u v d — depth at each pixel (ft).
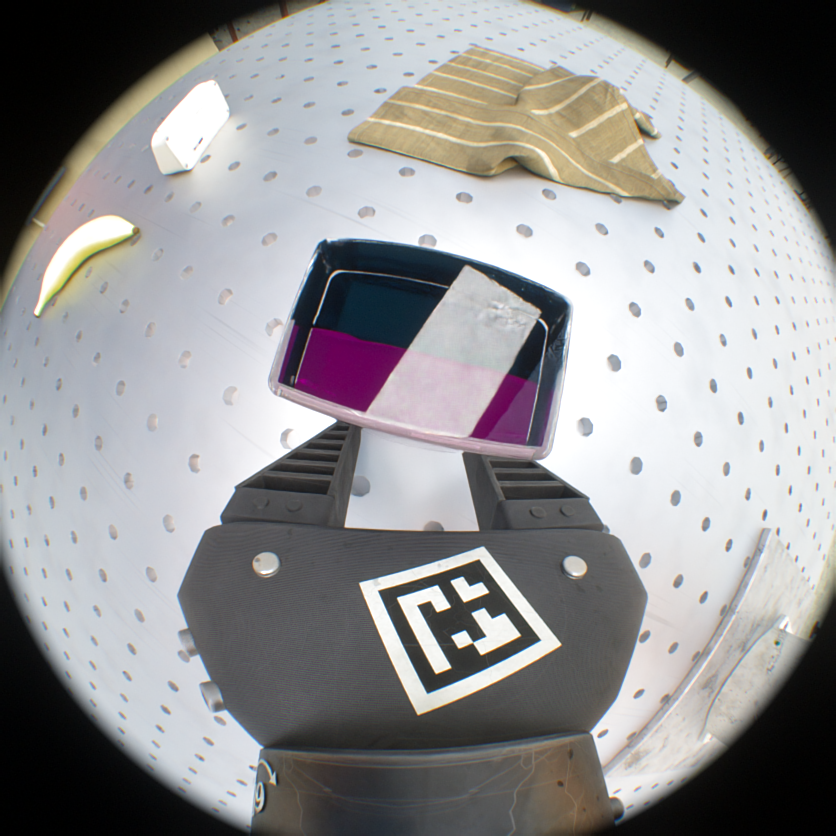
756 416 0.682
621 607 0.175
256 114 0.685
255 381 0.623
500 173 0.691
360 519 0.613
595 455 0.644
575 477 0.638
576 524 0.279
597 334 0.665
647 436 0.654
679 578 0.648
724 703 0.514
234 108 0.687
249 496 0.279
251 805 0.497
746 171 0.823
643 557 0.663
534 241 0.676
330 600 0.172
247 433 0.615
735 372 0.687
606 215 0.698
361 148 0.680
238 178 0.660
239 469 0.608
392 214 0.665
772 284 0.741
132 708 0.512
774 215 0.805
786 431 0.699
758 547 0.642
